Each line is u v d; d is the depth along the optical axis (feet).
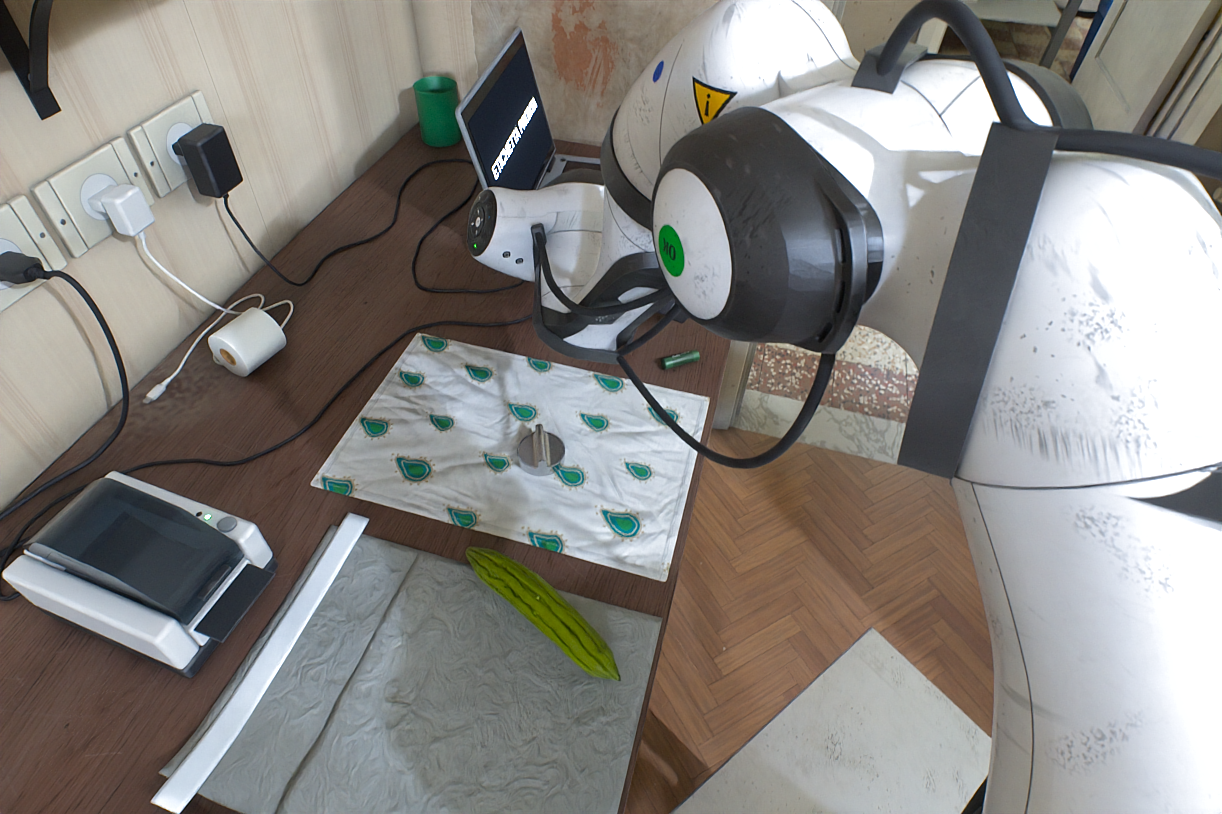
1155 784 0.732
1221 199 7.958
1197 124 7.771
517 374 2.870
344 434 2.622
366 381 2.825
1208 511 0.682
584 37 4.042
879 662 2.216
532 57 4.211
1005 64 1.056
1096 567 0.746
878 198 0.871
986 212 0.755
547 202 2.197
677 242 0.973
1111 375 0.708
